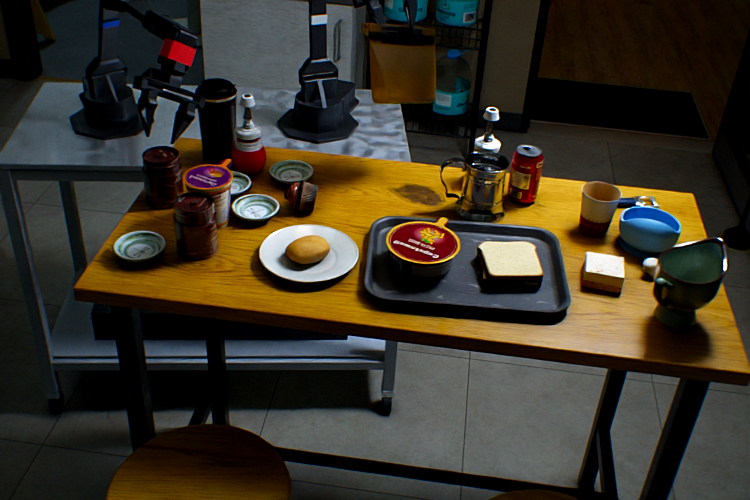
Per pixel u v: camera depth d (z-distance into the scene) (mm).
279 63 3755
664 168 4027
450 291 1596
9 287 3047
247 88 2505
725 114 4019
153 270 1607
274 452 1635
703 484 2473
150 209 1778
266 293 1568
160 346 2512
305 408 2638
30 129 2231
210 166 1725
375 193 1877
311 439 2536
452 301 1571
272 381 2727
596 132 4291
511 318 1545
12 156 2112
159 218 1752
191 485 1566
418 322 1522
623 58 5131
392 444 2537
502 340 1494
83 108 2326
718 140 4076
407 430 2585
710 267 1546
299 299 1559
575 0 5968
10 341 2817
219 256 1655
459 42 4041
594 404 2718
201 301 1539
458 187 1917
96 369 2475
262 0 3607
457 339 1501
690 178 3961
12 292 3025
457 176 1957
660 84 4839
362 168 1964
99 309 2479
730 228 3525
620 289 1618
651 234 1683
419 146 4080
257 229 1738
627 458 2539
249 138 1858
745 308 3170
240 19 3666
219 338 2297
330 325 1521
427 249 1613
